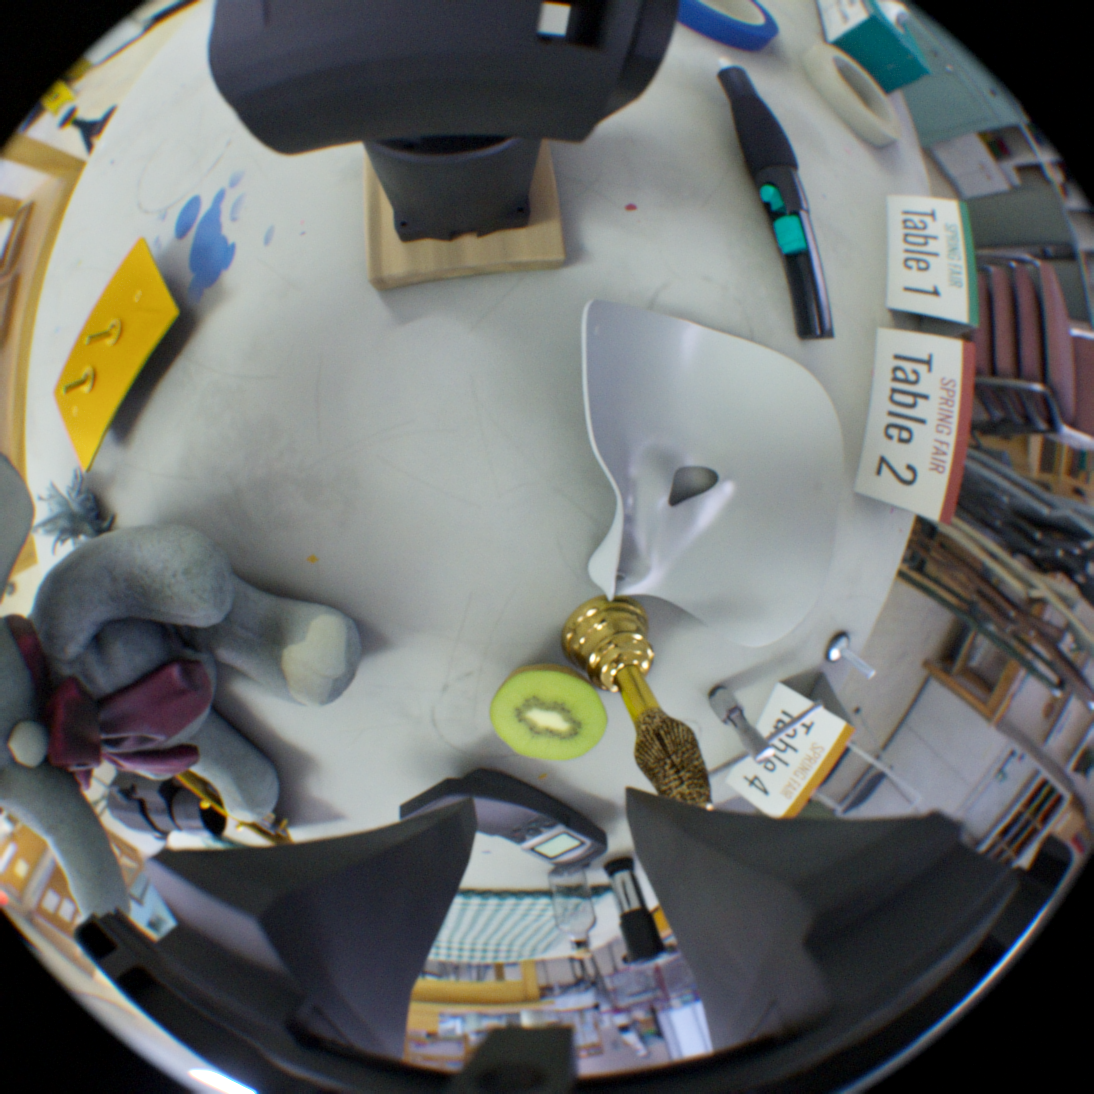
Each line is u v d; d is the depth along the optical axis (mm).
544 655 203
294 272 130
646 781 254
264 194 111
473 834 85
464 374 156
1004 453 650
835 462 150
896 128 86
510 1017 724
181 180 92
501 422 164
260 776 183
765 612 184
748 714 246
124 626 105
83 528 127
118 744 86
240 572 168
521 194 107
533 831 224
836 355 170
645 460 162
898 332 153
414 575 180
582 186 133
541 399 163
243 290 127
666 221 141
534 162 92
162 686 112
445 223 109
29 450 113
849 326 164
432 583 183
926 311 135
